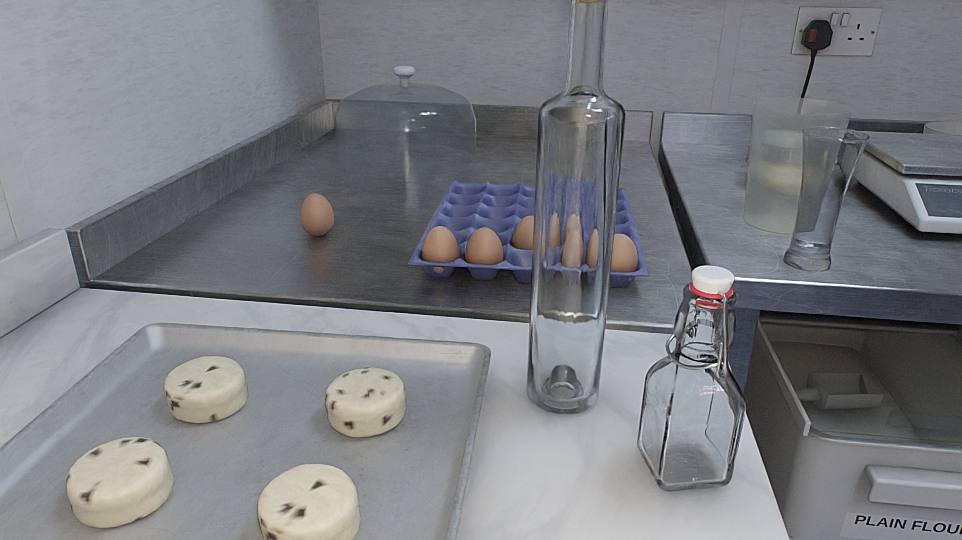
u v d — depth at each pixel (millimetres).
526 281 768
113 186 832
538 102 1433
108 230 793
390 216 975
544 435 523
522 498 460
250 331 628
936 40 1278
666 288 764
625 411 552
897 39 1287
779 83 1349
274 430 523
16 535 425
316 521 401
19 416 538
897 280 790
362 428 509
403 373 597
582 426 533
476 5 1374
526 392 575
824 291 783
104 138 811
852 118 1346
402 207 1012
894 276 800
